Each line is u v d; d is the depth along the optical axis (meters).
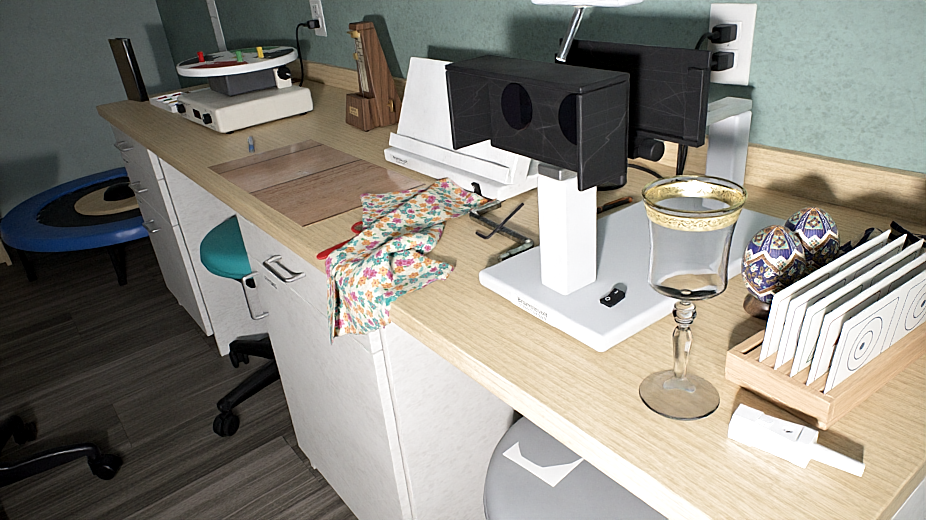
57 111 3.143
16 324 2.376
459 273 0.820
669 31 1.027
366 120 1.461
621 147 0.554
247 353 1.919
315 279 1.023
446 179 1.083
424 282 0.795
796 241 0.634
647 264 0.741
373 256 0.821
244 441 1.688
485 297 0.760
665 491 0.486
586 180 0.541
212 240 1.629
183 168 1.386
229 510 1.485
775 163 0.942
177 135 1.605
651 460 0.511
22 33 2.972
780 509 0.460
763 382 0.555
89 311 2.412
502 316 0.719
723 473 0.493
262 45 2.365
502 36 1.336
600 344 0.624
